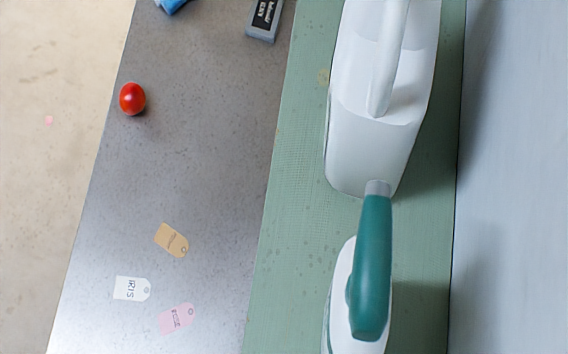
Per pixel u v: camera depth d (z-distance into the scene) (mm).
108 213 1216
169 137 1267
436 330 685
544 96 462
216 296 1164
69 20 2419
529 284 443
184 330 1144
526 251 459
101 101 2307
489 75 645
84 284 1172
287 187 739
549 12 474
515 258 482
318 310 692
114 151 1258
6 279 2096
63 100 2309
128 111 1254
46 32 2402
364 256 436
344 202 732
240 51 1330
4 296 2078
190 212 1216
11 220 2162
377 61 514
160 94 1298
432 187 738
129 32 1346
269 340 682
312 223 724
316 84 782
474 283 599
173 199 1225
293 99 776
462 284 649
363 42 586
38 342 2030
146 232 1204
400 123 571
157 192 1229
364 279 430
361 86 579
